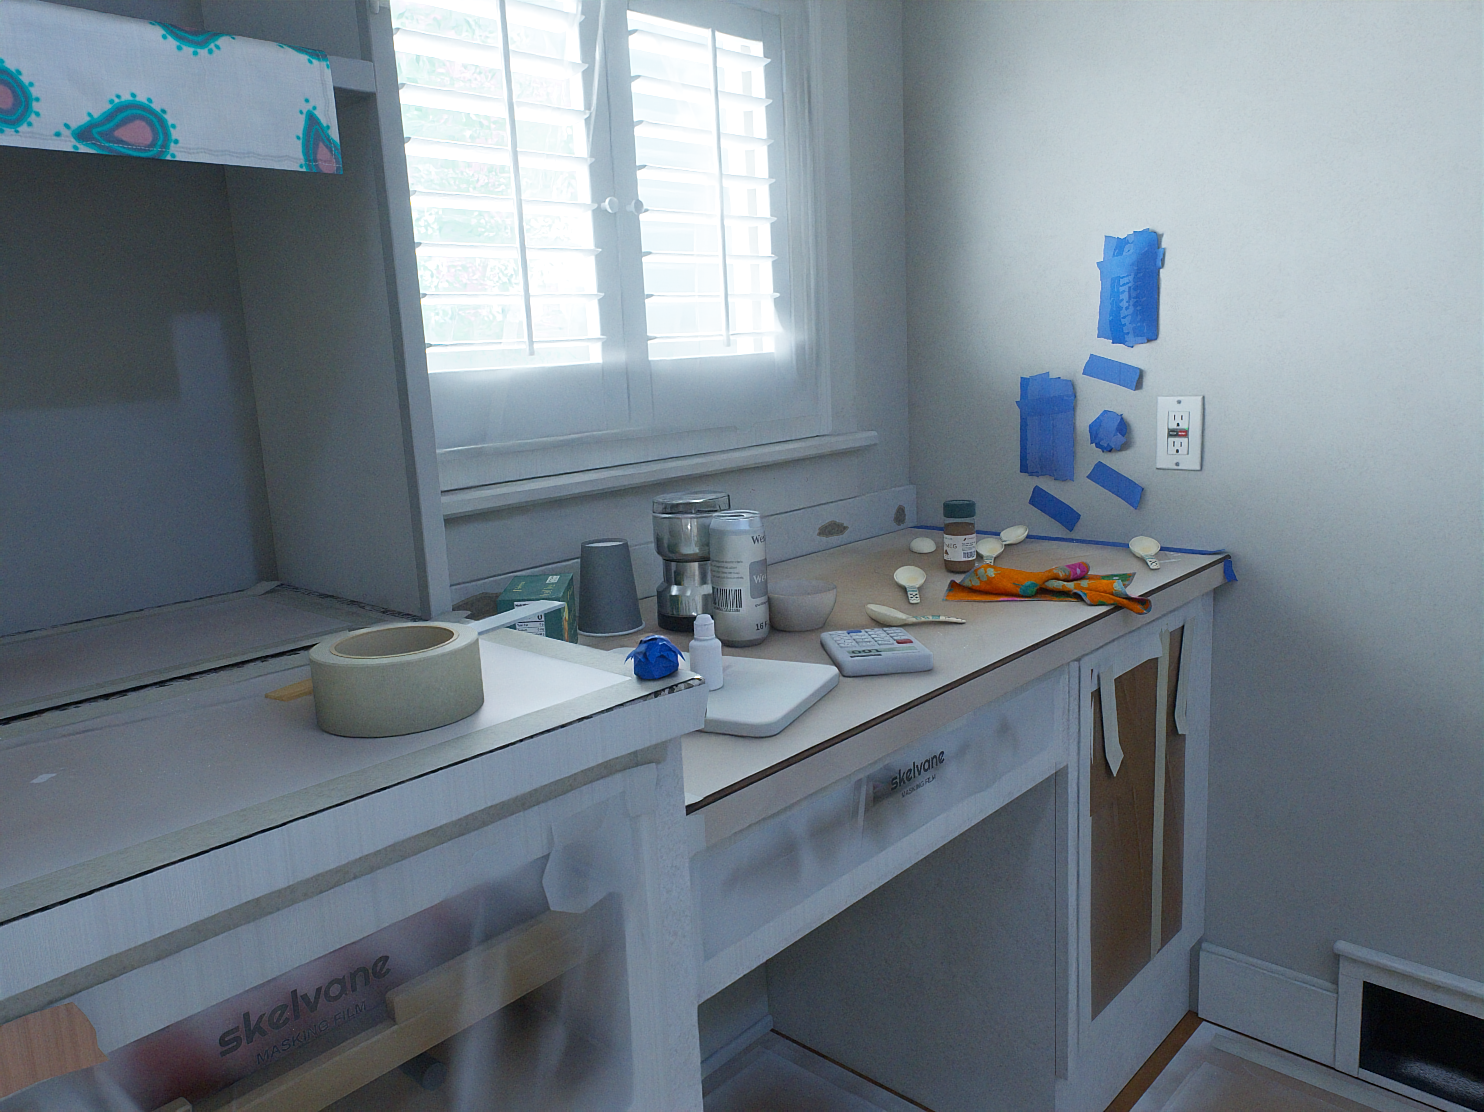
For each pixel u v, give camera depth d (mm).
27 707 793
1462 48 1426
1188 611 1669
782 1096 1721
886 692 1126
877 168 1940
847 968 1753
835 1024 1792
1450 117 1445
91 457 1071
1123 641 1510
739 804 919
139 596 1113
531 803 729
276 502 1186
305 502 1141
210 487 1153
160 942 564
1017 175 1853
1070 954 1480
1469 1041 1699
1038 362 1883
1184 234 1688
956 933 1594
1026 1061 1549
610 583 1392
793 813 1013
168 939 567
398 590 1044
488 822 705
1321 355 1590
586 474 1477
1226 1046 1793
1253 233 1623
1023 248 1867
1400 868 1635
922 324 2024
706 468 1625
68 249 1042
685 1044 861
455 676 715
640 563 1591
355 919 641
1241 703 1749
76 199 1043
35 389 1032
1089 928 1513
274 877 572
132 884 522
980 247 1920
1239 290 1649
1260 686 1725
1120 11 1699
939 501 2063
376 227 964
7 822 596
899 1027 1699
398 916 661
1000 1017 1567
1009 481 1958
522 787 683
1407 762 1605
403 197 943
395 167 935
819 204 1811
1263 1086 1702
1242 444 1682
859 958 1731
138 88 781
